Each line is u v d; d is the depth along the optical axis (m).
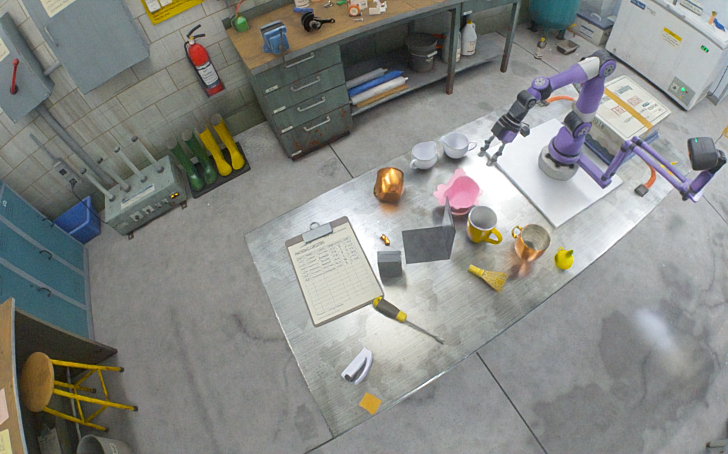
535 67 2.865
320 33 1.790
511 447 1.422
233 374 1.723
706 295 1.637
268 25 1.600
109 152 2.152
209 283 2.022
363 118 2.651
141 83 1.945
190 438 1.549
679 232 1.883
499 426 1.481
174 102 2.190
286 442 1.528
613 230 1.004
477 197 1.043
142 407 1.640
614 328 1.645
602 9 2.985
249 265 2.063
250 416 1.604
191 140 2.225
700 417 1.288
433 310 0.937
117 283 2.079
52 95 1.596
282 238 1.103
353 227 1.100
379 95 2.461
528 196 1.087
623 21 2.561
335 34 1.765
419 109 2.651
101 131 2.001
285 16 1.973
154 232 2.272
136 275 2.099
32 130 1.643
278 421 1.584
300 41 1.763
